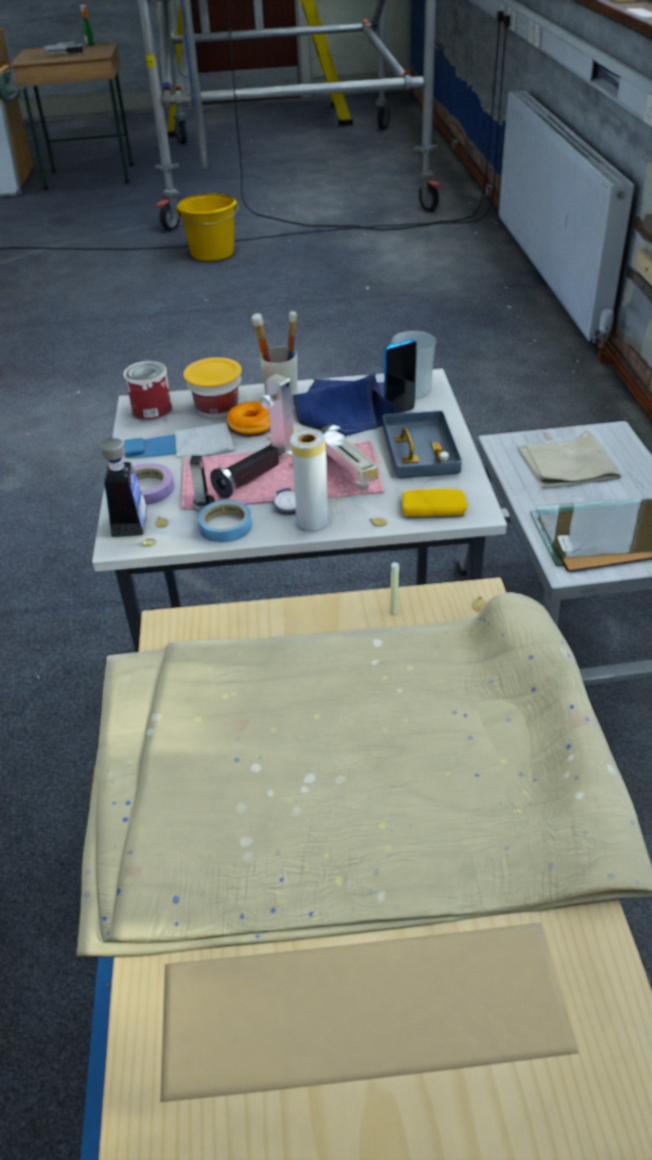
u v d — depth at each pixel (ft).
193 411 6.525
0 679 7.940
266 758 4.056
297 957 3.362
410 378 6.232
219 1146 2.881
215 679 4.430
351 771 3.982
